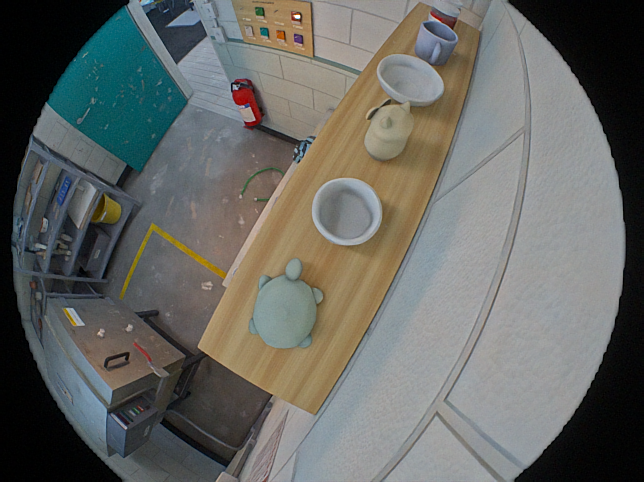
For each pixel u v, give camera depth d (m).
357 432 0.165
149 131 1.931
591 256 0.051
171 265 1.940
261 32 0.931
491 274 0.122
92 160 1.563
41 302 1.086
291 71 1.193
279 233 0.345
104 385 0.655
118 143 1.642
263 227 0.347
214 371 1.795
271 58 1.141
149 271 1.936
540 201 0.098
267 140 2.095
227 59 1.275
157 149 2.129
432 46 0.343
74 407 0.594
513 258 0.107
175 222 1.998
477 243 0.155
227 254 1.943
